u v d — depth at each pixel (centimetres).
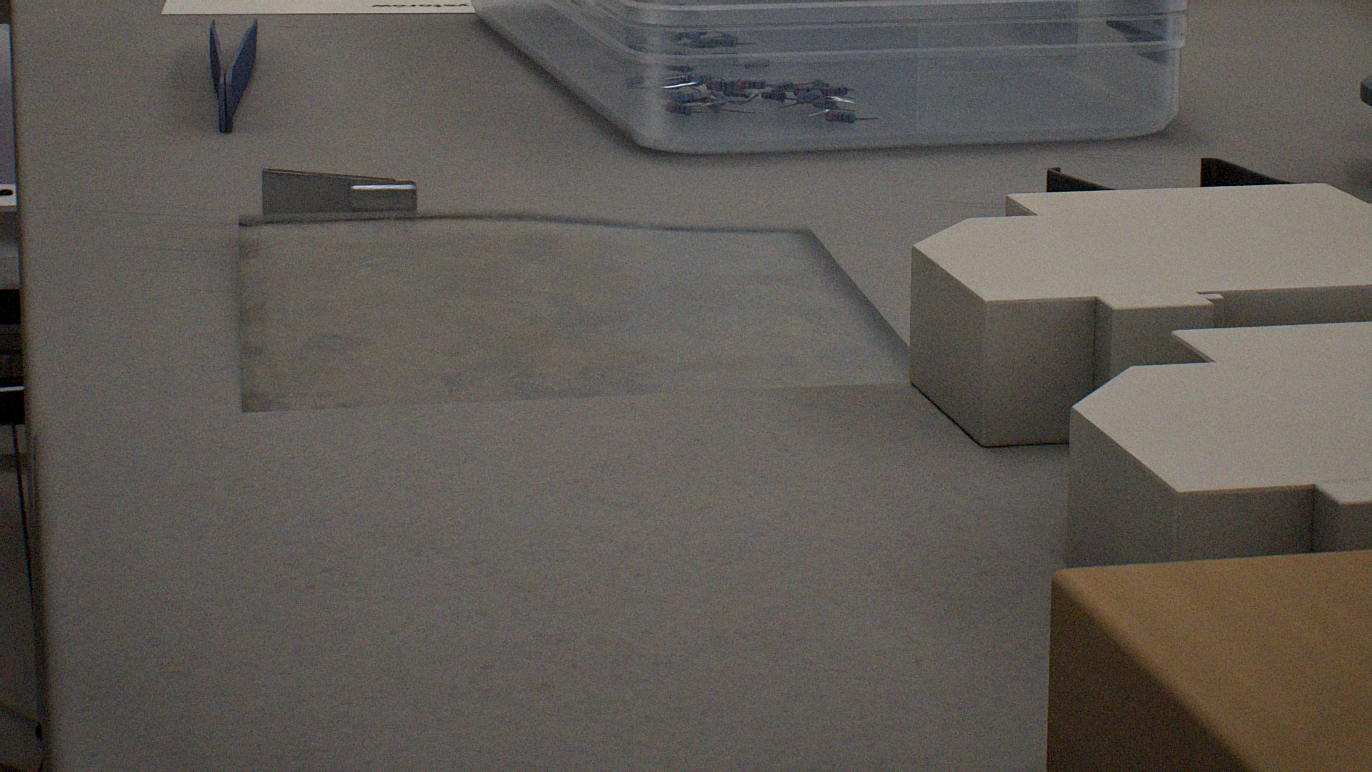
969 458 36.4
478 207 59.7
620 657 29.7
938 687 29.1
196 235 57.0
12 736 127.3
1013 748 27.6
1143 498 30.1
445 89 72.5
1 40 164.2
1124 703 24.1
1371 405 32.2
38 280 53.4
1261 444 30.7
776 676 29.3
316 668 29.3
